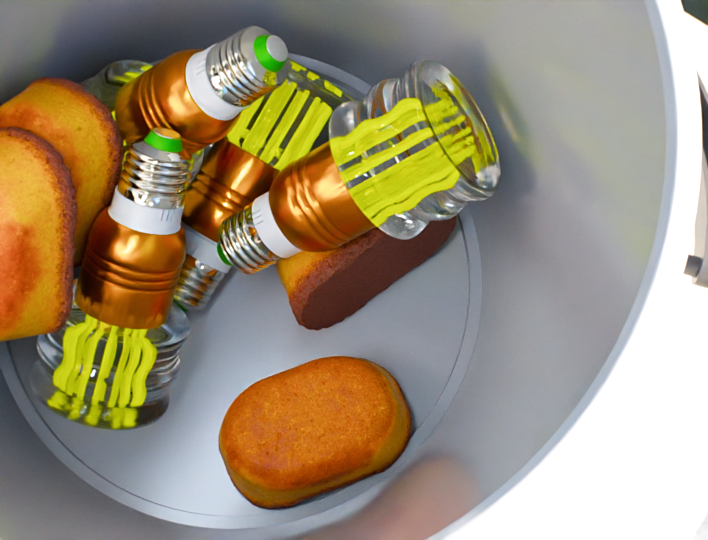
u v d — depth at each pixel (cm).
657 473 59.0
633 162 39.3
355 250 54.6
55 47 55.4
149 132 53.3
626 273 37.7
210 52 51.6
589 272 42.1
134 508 57.0
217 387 58.7
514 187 52.9
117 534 48.1
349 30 57.4
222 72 51.0
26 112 50.9
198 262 56.8
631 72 39.3
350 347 59.2
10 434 53.6
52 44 55.1
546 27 44.8
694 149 36.4
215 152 56.8
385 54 57.6
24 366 58.6
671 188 36.2
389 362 59.1
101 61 58.8
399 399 56.7
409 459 56.8
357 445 54.6
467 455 44.3
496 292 56.4
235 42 50.5
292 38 59.9
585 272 42.6
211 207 56.1
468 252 59.7
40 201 48.6
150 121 53.0
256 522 57.0
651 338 35.3
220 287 59.6
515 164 52.2
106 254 52.0
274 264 59.9
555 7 43.5
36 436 57.2
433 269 60.0
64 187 49.2
